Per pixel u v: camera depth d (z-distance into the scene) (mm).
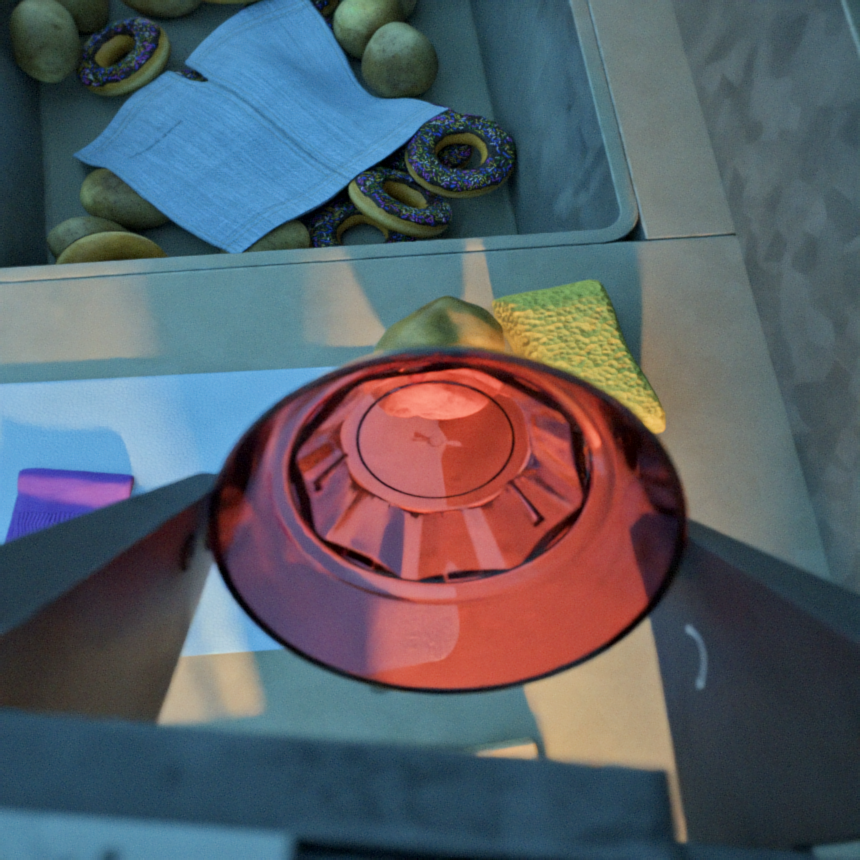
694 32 497
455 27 802
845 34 361
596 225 530
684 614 126
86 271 456
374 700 406
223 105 694
